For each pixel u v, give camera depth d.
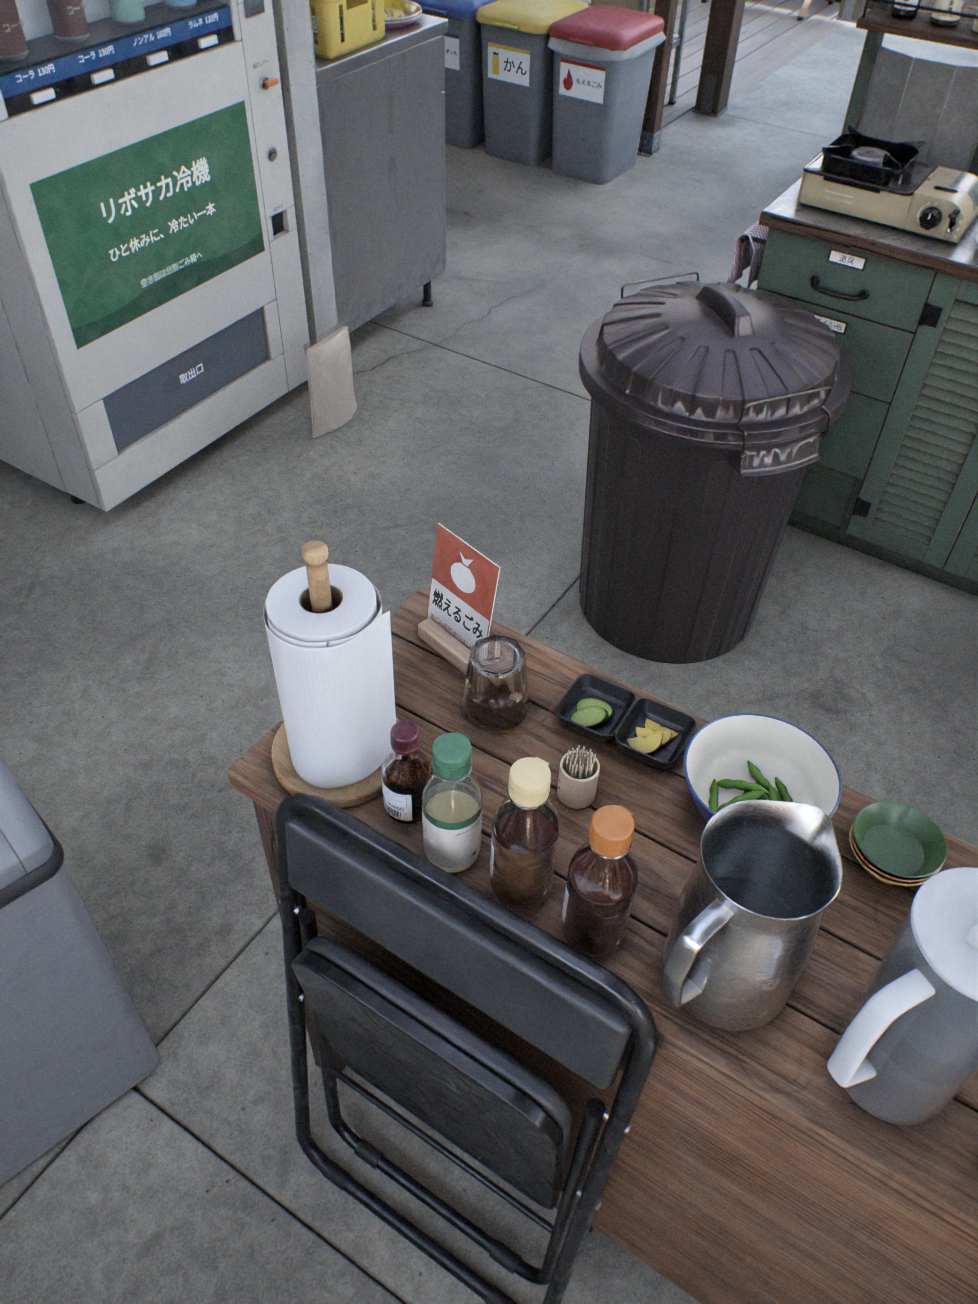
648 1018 0.891
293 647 0.937
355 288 3.071
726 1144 1.026
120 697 2.224
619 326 1.967
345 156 2.798
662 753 1.143
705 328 1.900
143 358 2.448
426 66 2.929
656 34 4.032
